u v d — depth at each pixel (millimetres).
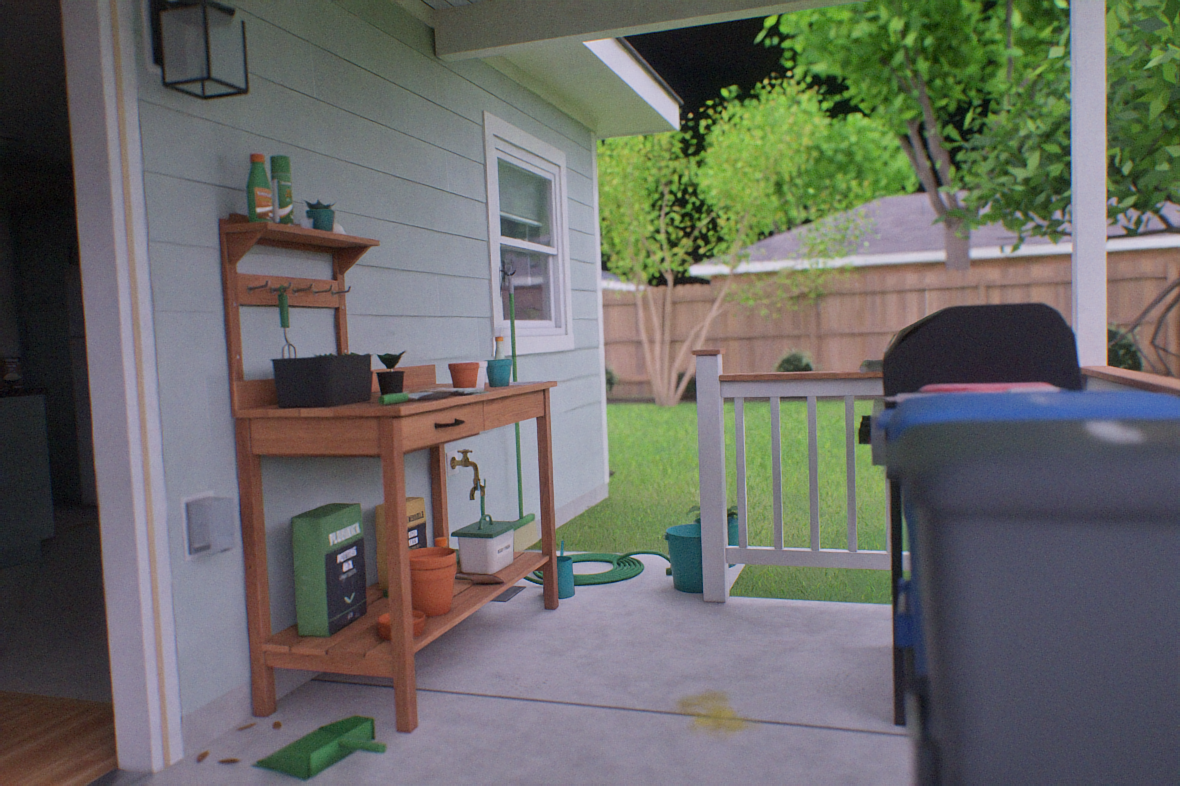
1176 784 947
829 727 2426
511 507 4489
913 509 1382
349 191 3183
